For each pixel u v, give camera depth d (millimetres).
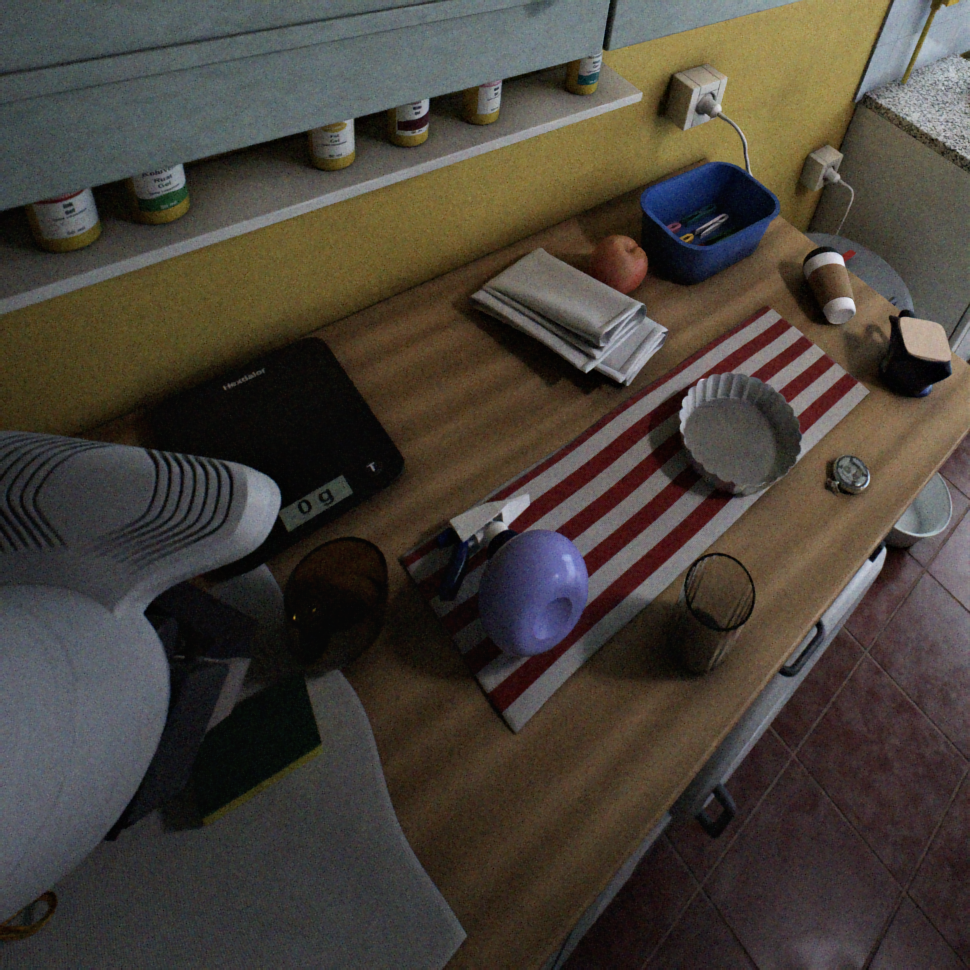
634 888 1222
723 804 927
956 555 1823
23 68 289
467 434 845
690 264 1076
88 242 594
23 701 158
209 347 812
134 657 205
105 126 321
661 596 754
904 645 1626
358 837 566
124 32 307
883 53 1721
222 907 523
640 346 950
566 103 914
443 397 875
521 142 1001
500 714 647
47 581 209
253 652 641
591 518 798
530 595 636
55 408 721
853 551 838
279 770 570
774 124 1524
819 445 940
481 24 438
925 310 1812
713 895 1237
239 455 753
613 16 518
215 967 501
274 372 832
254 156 719
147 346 757
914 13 1729
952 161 1655
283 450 767
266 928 520
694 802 931
